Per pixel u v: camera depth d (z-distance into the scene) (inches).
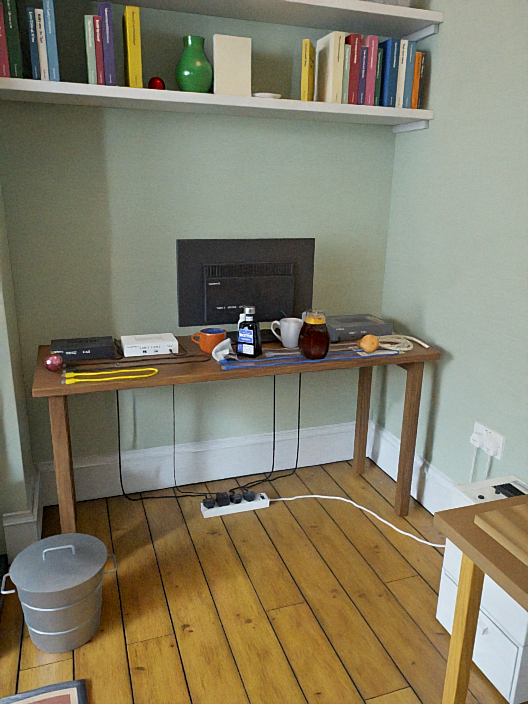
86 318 86.91
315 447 106.85
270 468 104.80
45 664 62.54
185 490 98.32
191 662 63.06
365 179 95.85
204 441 99.57
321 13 78.61
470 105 77.79
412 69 83.59
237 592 73.98
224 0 74.02
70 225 82.45
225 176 87.89
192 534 86.00
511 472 75.69
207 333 82.66
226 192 88.64
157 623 68.52
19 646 64.84
